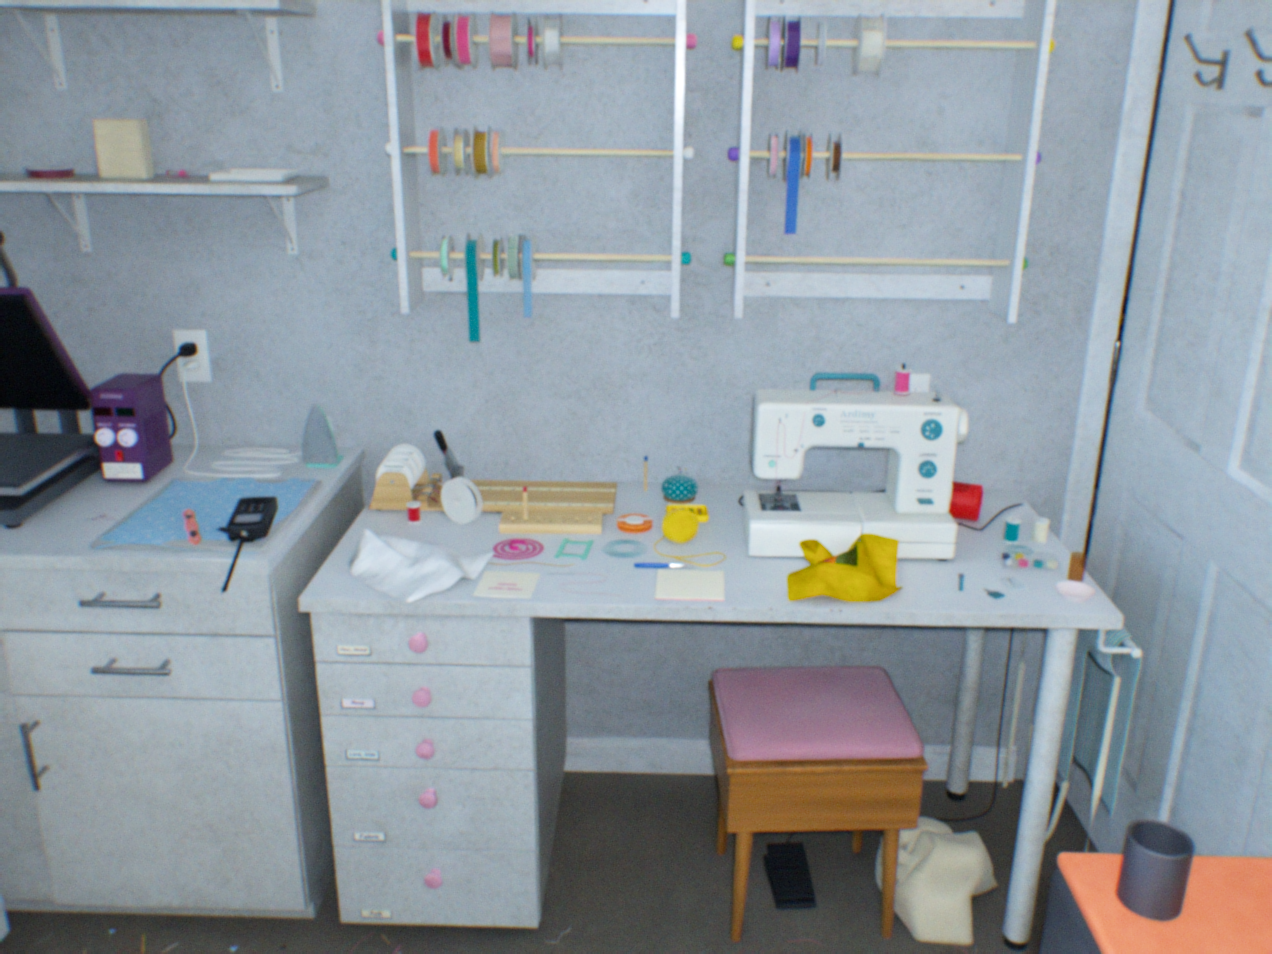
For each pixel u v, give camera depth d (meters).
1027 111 2.069
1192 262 2.032
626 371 2.372
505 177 2.244
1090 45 2.134
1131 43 2.123
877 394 2.069
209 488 2.149
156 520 1.990
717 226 2.266
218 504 2.068
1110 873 0.781
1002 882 2.334
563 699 2.560
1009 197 2.169
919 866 2.200
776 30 2.010
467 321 2.345
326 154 2.238
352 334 2.361
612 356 2.362
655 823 2.508
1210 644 1.961
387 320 2.349
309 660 2.113
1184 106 2.059
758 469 2.043
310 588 1.921
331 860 2.320
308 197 2.268
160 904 2.127
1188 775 2.034
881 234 2.263
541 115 2.203
